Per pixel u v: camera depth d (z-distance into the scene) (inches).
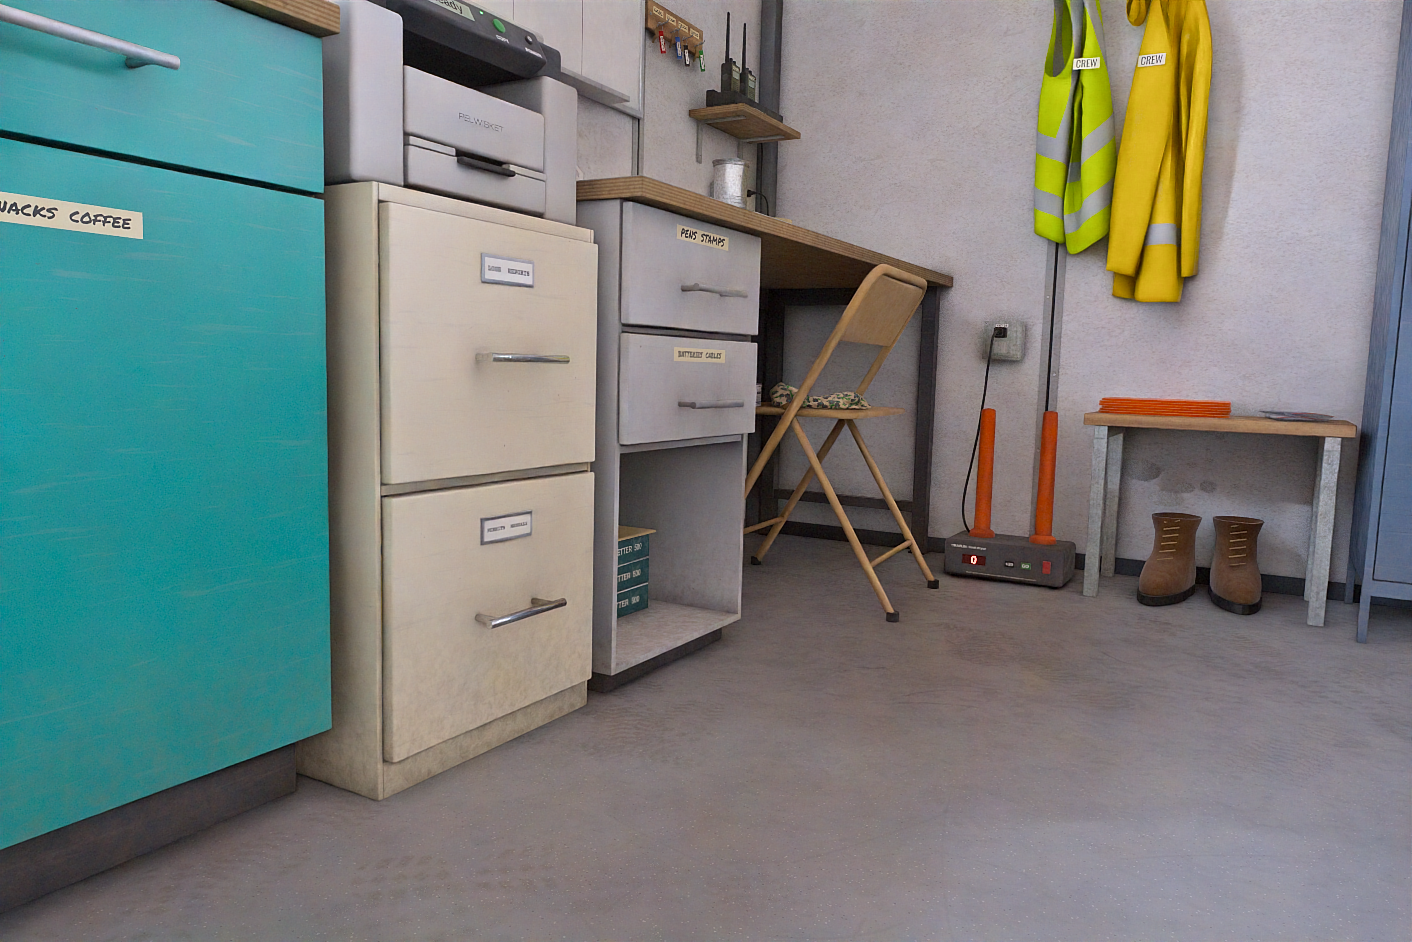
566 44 85.98
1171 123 94.16
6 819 33.31
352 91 43.08
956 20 107.77
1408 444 76.12
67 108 33.24
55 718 34.43
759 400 88.51
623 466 78.72
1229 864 42.09
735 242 68.04
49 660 34.11
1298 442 94.71
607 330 58.44
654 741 54.13
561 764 50.69
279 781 45.90
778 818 45.26
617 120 94.25
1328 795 49.43
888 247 113.67
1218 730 58.21
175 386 37.26
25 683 33.50
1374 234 90.39
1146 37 93.87
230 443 39.41
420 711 46.85
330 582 46.31
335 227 44.21
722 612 74.84
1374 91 89.55
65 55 33.06
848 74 114.44
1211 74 91.65
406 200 44.51
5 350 32.19
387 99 44.61
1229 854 42.98
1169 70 92.81
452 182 48.23
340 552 45.78
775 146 118.92
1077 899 38.94
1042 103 98.55
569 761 51.10
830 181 116.59
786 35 117.93
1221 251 96.71
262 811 44.57
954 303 110.34
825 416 82.53
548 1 83.52
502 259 49.23
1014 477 108.53
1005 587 95.89
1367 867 42.15
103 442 35.12
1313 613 83.97
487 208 49.03
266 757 45.19
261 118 39.48
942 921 37.11
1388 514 77.12
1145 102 94.03
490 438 49.59
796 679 65.65
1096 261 102.53
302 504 42.58
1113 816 46.40
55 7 32.69
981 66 106.82
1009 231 106.71
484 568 49.95
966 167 108.48
